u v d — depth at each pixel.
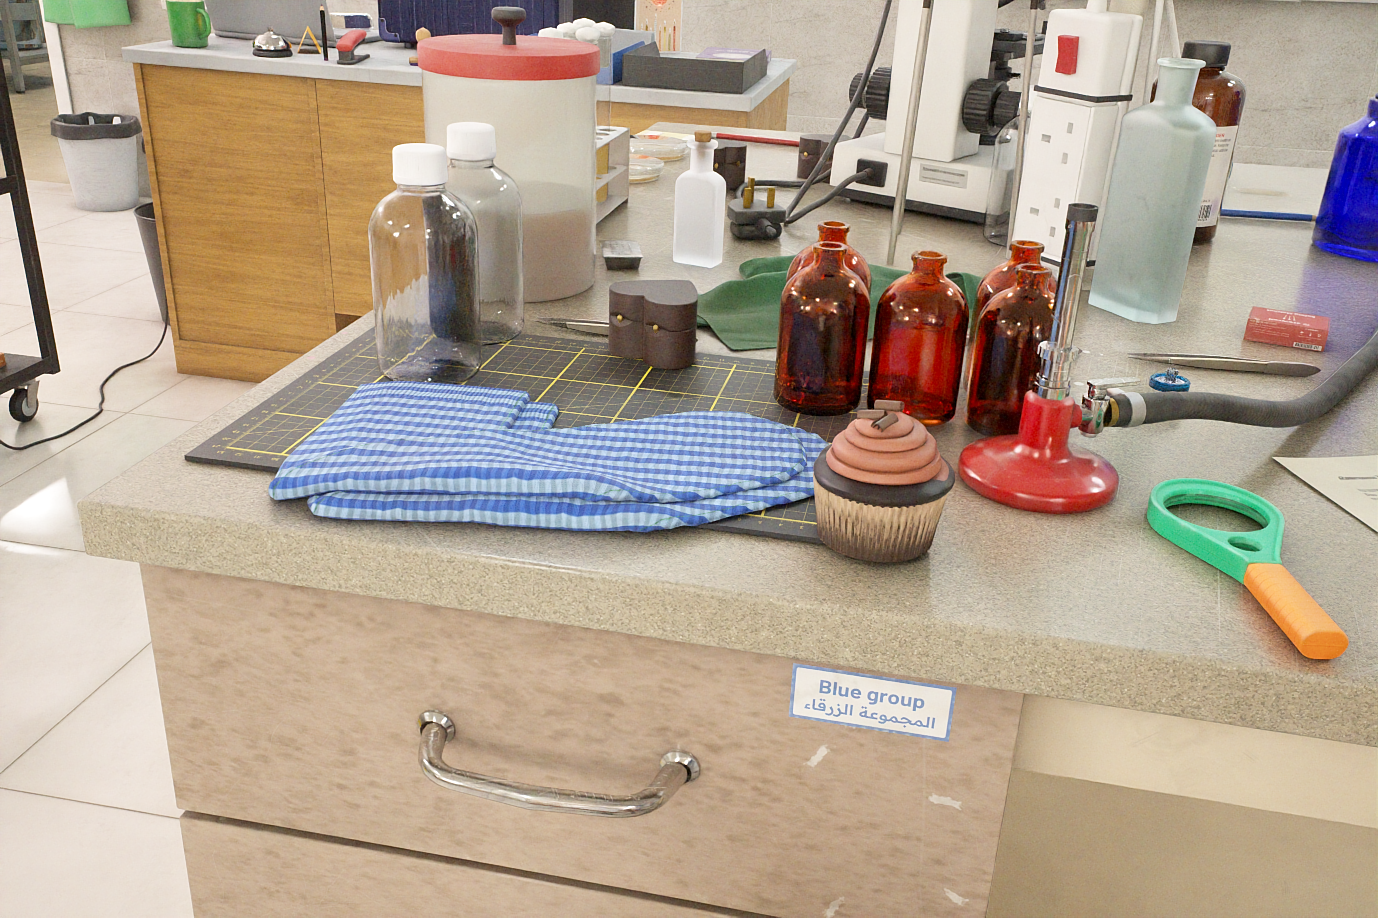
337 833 0.692
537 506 0.587
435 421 0.674
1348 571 0.586
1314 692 0.507
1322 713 0.510
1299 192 1.392
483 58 0.839
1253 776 0.601
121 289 3.711
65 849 1.595
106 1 4.365
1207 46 1.103
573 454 0.639
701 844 0.642
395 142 2.758
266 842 0.705
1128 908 1.220
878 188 1.234
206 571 0.600
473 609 0.577
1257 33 3.786
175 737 0.688
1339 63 3.774
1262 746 0.594
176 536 0.595
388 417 0.676
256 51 2.756
